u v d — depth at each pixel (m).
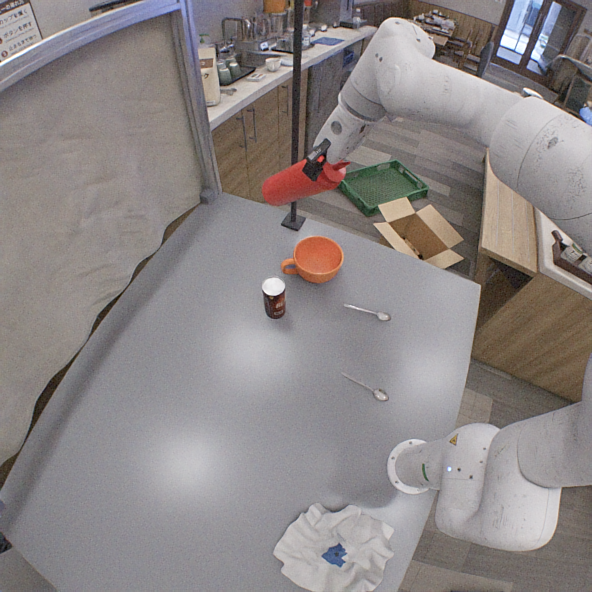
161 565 0.485
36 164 0.435
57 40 0.309
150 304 0.805
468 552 1.076
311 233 0.953
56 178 0.493
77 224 0.591
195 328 0.776
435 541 1.117
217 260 0.888
